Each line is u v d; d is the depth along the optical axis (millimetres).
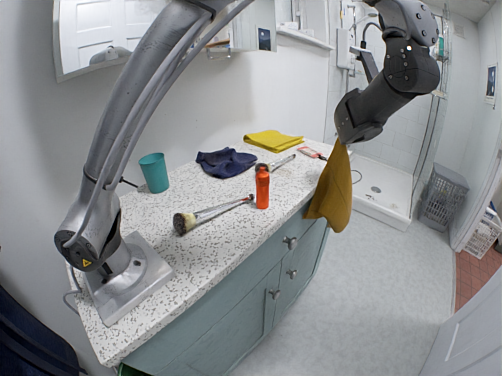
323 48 998
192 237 375
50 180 346
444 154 1576
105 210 211
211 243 361
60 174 364
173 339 308
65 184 384
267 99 834
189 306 286
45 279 386
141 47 118
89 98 348
